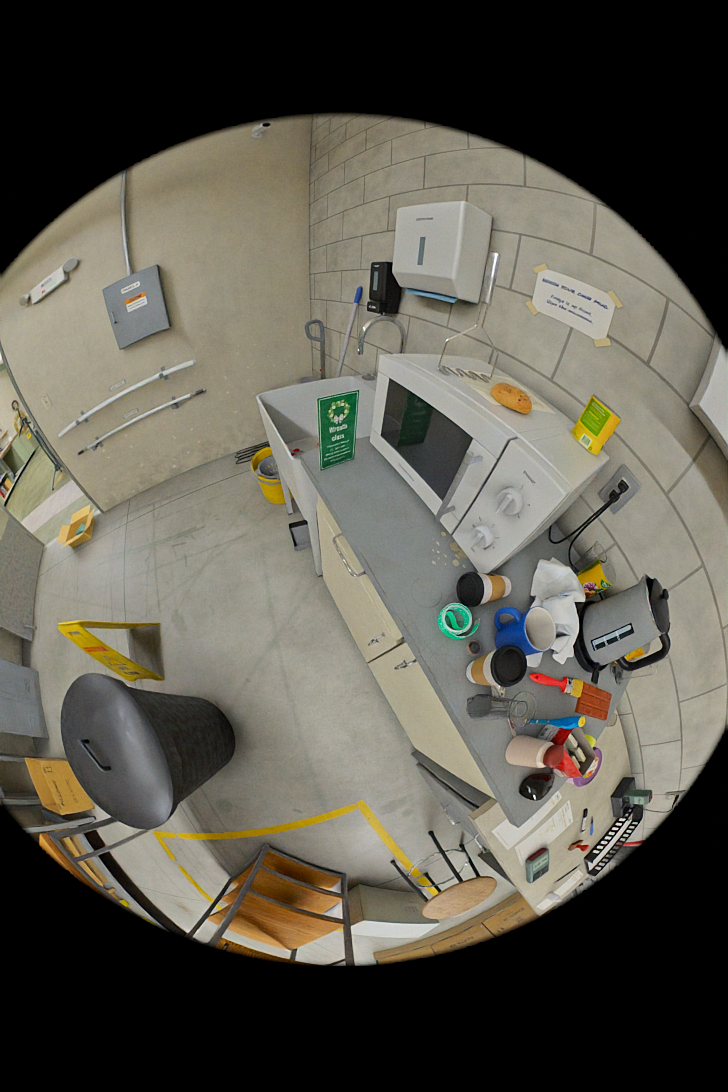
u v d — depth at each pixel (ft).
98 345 2.376
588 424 0.905
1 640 1.902
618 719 0.980
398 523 1.724
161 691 3.272
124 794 0.807
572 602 1.074
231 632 4.031
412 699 2.008
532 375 1.426
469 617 1.300
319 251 2.636
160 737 1.368
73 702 1.212
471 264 1.012
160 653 3.667
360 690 3.582
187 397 4.623
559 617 1.117
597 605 1.111
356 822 2.212
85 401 3.087
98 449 4.164
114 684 1.495
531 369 1.401
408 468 1.787
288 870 1.361
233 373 4.825
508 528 1.126
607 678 0.977
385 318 2.045
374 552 1.596
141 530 5.169
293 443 4.019
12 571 2.851
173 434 5.248
